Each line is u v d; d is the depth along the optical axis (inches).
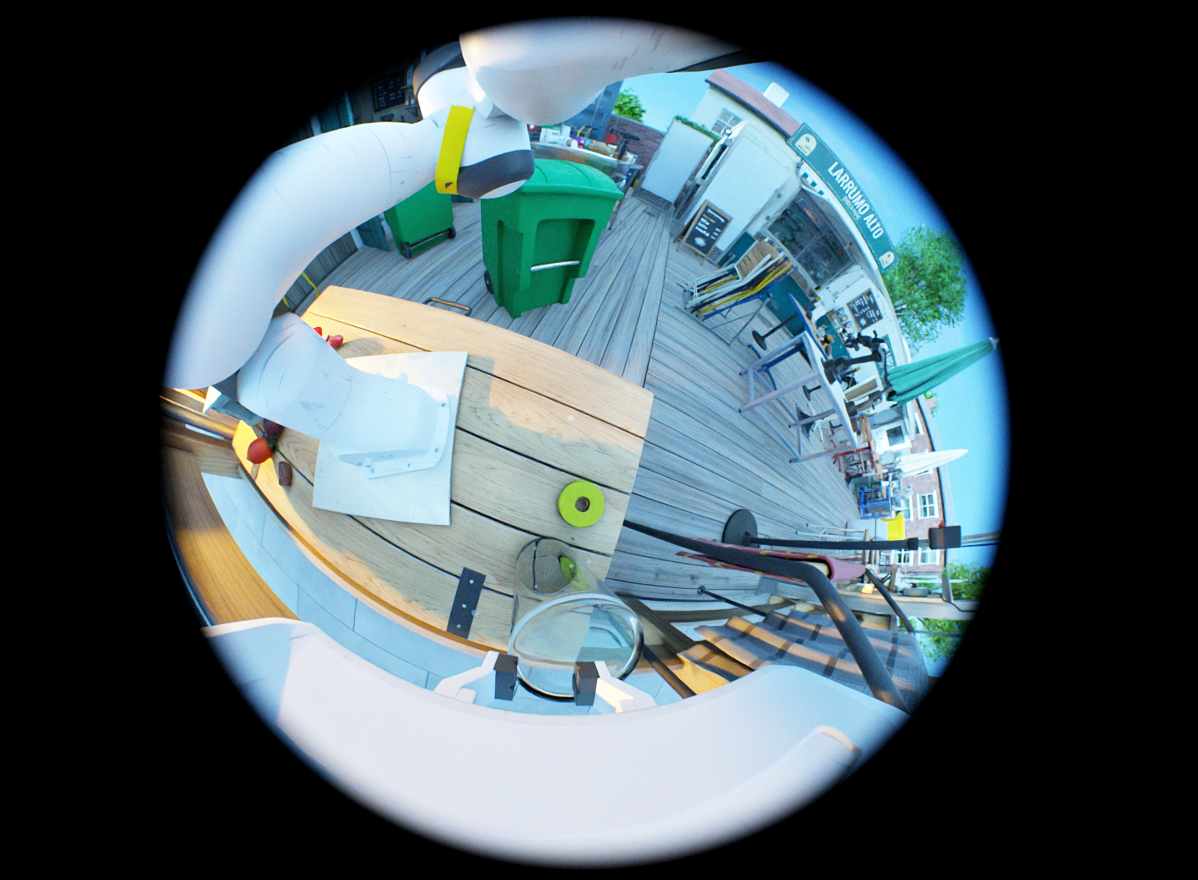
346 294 11.85
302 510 7.44
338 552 8.05
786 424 67.41
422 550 10.43
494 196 5.87
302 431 4.57
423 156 2.42
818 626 9.33
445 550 10.91
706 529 43.38
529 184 14.68
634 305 55.61
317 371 4.18
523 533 12.64
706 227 65.53
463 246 45.97
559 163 16.33
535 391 15.36
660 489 42.47
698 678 11.99
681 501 43.20
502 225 24.23
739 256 83.32
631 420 16.79
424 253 41.75
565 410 15.47
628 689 1.97
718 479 47.82
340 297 11.54
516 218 19.55
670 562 39.04
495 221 23.27
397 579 9.27
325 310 10.71
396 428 8.86
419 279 39.20
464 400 13.60
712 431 51.04
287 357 2.81
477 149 3.07
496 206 20.44
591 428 15.67
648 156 92.32
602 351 47.27
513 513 12.77
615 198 21.21
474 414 13.58
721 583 41.08
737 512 45.91
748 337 75.20
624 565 36.52
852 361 26.15
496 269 33.18
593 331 48.24
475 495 12.38
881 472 64.82
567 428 15.17
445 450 12.14
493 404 14.12
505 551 12.01
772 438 60.69
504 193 5.86
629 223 78.95
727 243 76.52
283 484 6.63
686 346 57.08
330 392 5.12
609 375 17.32
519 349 15.71
